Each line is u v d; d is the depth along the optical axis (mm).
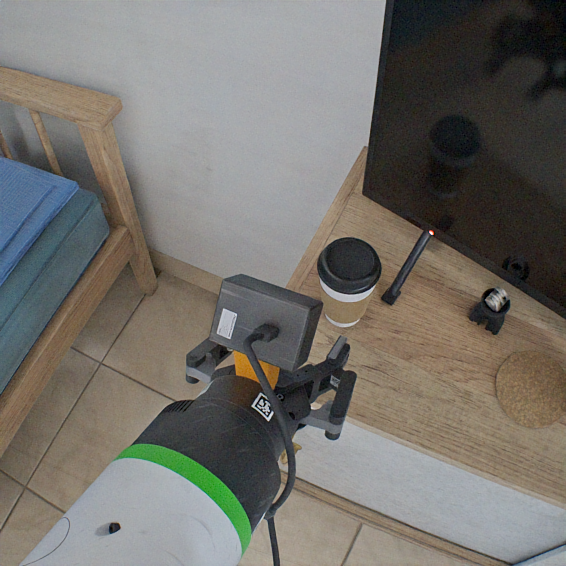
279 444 431
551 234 580
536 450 627
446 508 860
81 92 976
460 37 486
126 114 1053
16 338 998
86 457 1250
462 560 989
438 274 745
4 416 1015
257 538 1167
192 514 329
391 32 531
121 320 1421
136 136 1096
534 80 468
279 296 415
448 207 657
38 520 1174
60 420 1292
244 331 423
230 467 366
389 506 978
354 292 620
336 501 1052
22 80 1003
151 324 1416
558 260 598
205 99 933
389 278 742
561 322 708
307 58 779
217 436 377
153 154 1119
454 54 504
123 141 1127
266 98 875
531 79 469
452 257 757
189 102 955
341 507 1047
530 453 626
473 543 961
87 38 925
